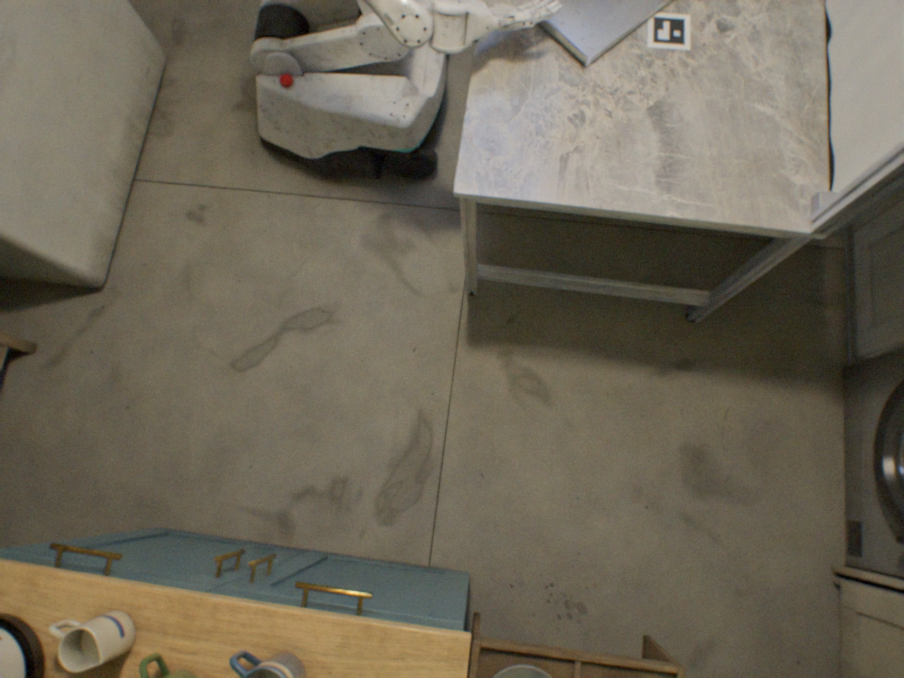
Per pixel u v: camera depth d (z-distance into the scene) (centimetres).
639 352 194.1
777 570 176.8
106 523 188.5
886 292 166.4
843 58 125.2
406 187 211.4
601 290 177.3
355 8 176.8
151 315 204.3
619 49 133.6
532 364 194.7
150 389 198.2
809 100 128.7
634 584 177.7
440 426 191.2
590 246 203.3
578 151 128.0
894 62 106.5
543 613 177.0
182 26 232.0
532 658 147.0
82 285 202.0
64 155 177.5
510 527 183.1
